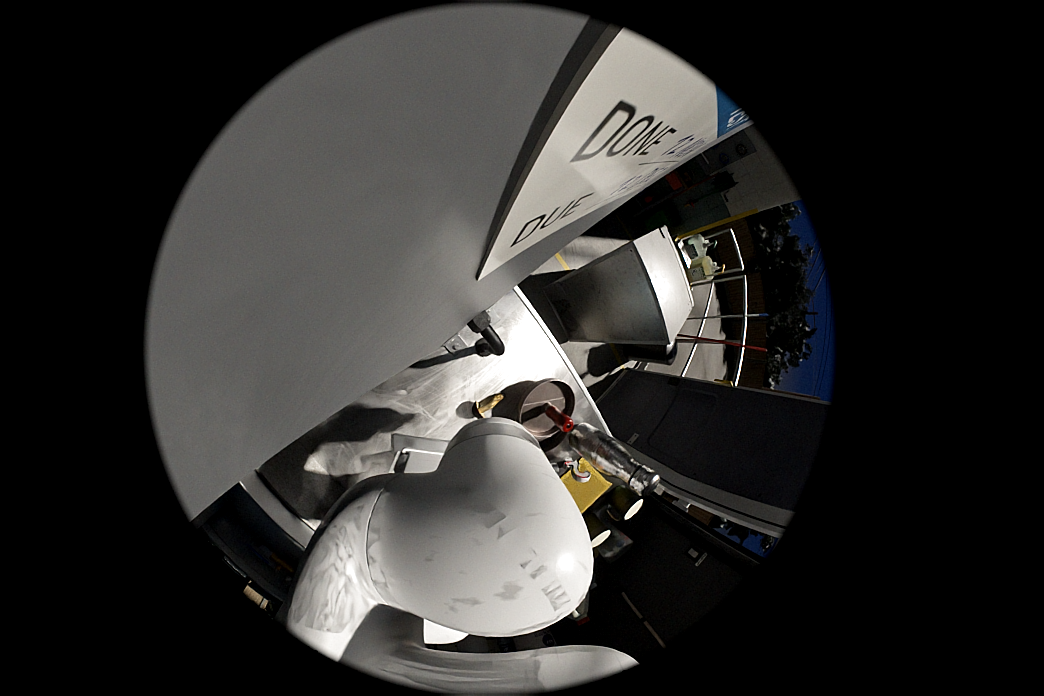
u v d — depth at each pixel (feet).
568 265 4.593
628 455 0.757
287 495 0.468
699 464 1.497
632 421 3.419
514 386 1.094
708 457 1.435
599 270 2.521
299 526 0.406
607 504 1.407
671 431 2.445
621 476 0.704
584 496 1.283
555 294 4.015
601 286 2.679
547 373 1.134
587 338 3.831
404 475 0.231
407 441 0.952
